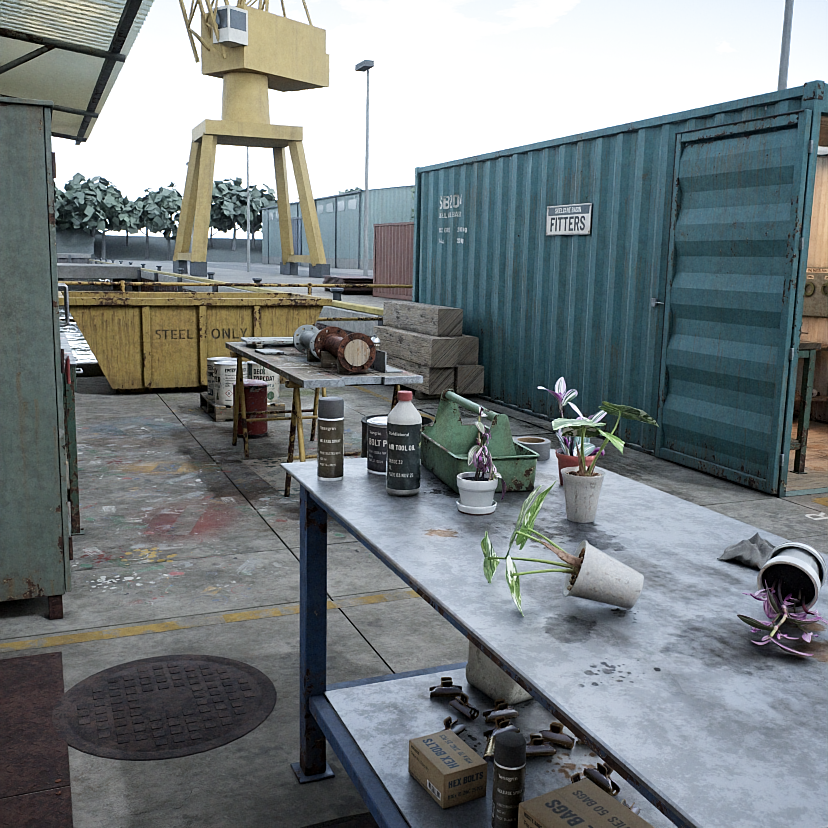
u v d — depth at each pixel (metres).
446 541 1.755
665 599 1.476
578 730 1.173
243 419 6.347
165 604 3.653
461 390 9.049
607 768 2.020
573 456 2.161
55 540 3.423
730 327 5.858
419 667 3.141
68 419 4.433
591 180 7.374
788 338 5.392
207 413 8.002
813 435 7.629
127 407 8.267
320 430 2.197
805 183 5.263
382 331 10.062
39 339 3.287
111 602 3.662
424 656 3.229
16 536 3.368
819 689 1.174
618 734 1.051
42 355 3.300
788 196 5.360
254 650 3.247
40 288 3.261
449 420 2.482
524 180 8.376
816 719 1.096
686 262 6.226
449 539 1.767
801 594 1.387
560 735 2.176
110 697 2.875
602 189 7.202
